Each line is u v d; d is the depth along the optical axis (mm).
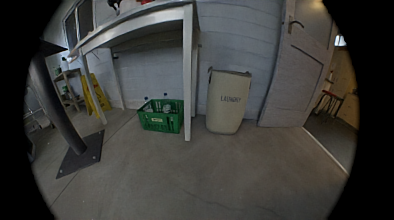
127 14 292
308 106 647
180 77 910
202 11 559
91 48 416
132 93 1083
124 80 1000
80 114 1015
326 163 312
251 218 246
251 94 876
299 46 398
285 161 467
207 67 822
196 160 559
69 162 344
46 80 173
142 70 913
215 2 497
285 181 348
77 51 639
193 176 466
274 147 601
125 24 345
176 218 278
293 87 599
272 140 674
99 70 953
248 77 525
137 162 512
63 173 261
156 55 817
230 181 428
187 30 350
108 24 312
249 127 858
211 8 533
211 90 650
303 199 218
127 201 303
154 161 536
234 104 621
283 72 546
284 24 355
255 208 280
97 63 897
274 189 332
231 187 397
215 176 462
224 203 331
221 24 598
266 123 822
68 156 378
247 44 644
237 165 512
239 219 255
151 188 387
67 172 282
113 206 261
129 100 1143
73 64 915
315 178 274
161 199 346
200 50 751
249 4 443
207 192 386
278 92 642
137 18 330
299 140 619
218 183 425
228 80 548
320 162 347
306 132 710
